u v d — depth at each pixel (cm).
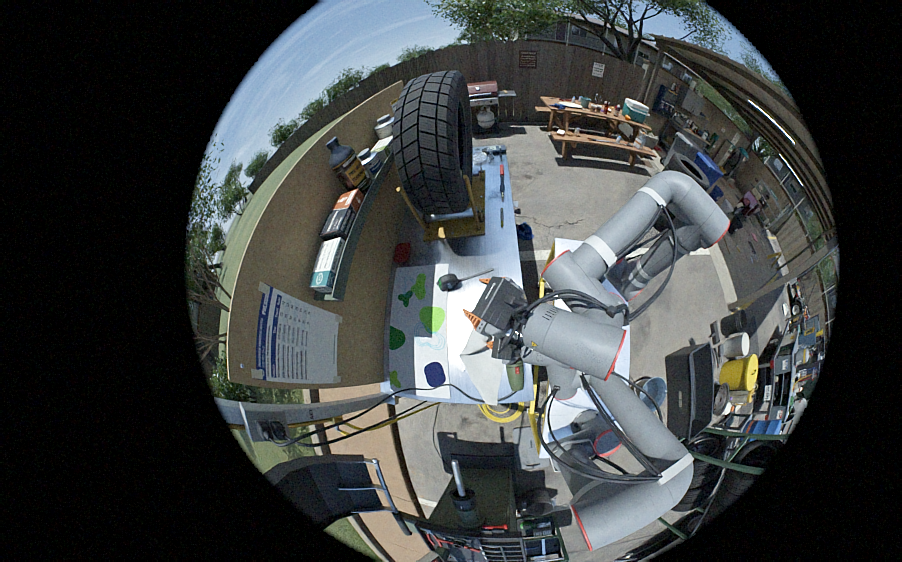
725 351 113.1
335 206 36.3
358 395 104.9
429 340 62.3
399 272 74.2
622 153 272.7
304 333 24.9
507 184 97.1
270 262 16.9
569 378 41.2
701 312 144.6
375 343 55.7
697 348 97.9
